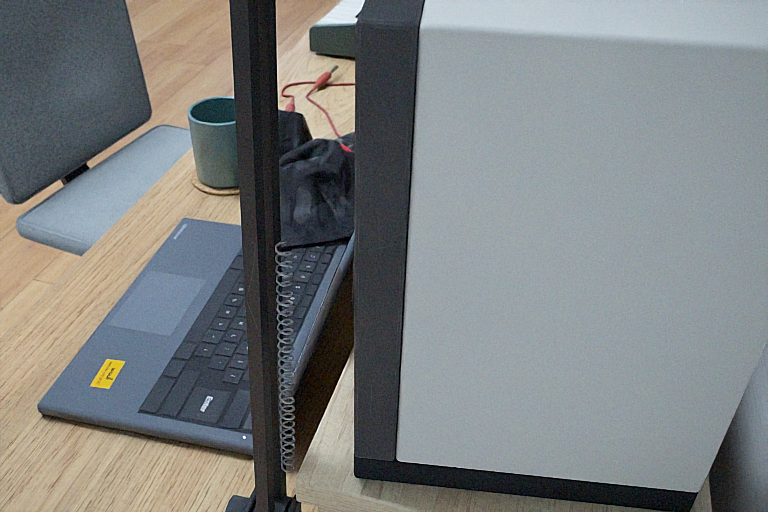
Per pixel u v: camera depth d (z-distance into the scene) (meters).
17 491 0.604
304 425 0.665
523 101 0.292
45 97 1.419
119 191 1.478
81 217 1.410
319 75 1.279
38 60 1.390
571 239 0.328
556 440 0.405
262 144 0.359
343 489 0.441
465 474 0.433
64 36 1.439
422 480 0.441
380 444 0.423
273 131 0.358
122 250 0.867
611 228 0.322
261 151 0.348
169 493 0.606
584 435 0.400
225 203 0.952
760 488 0.584
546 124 0.297
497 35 0.278
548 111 0.294
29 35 1.361
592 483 0.426
